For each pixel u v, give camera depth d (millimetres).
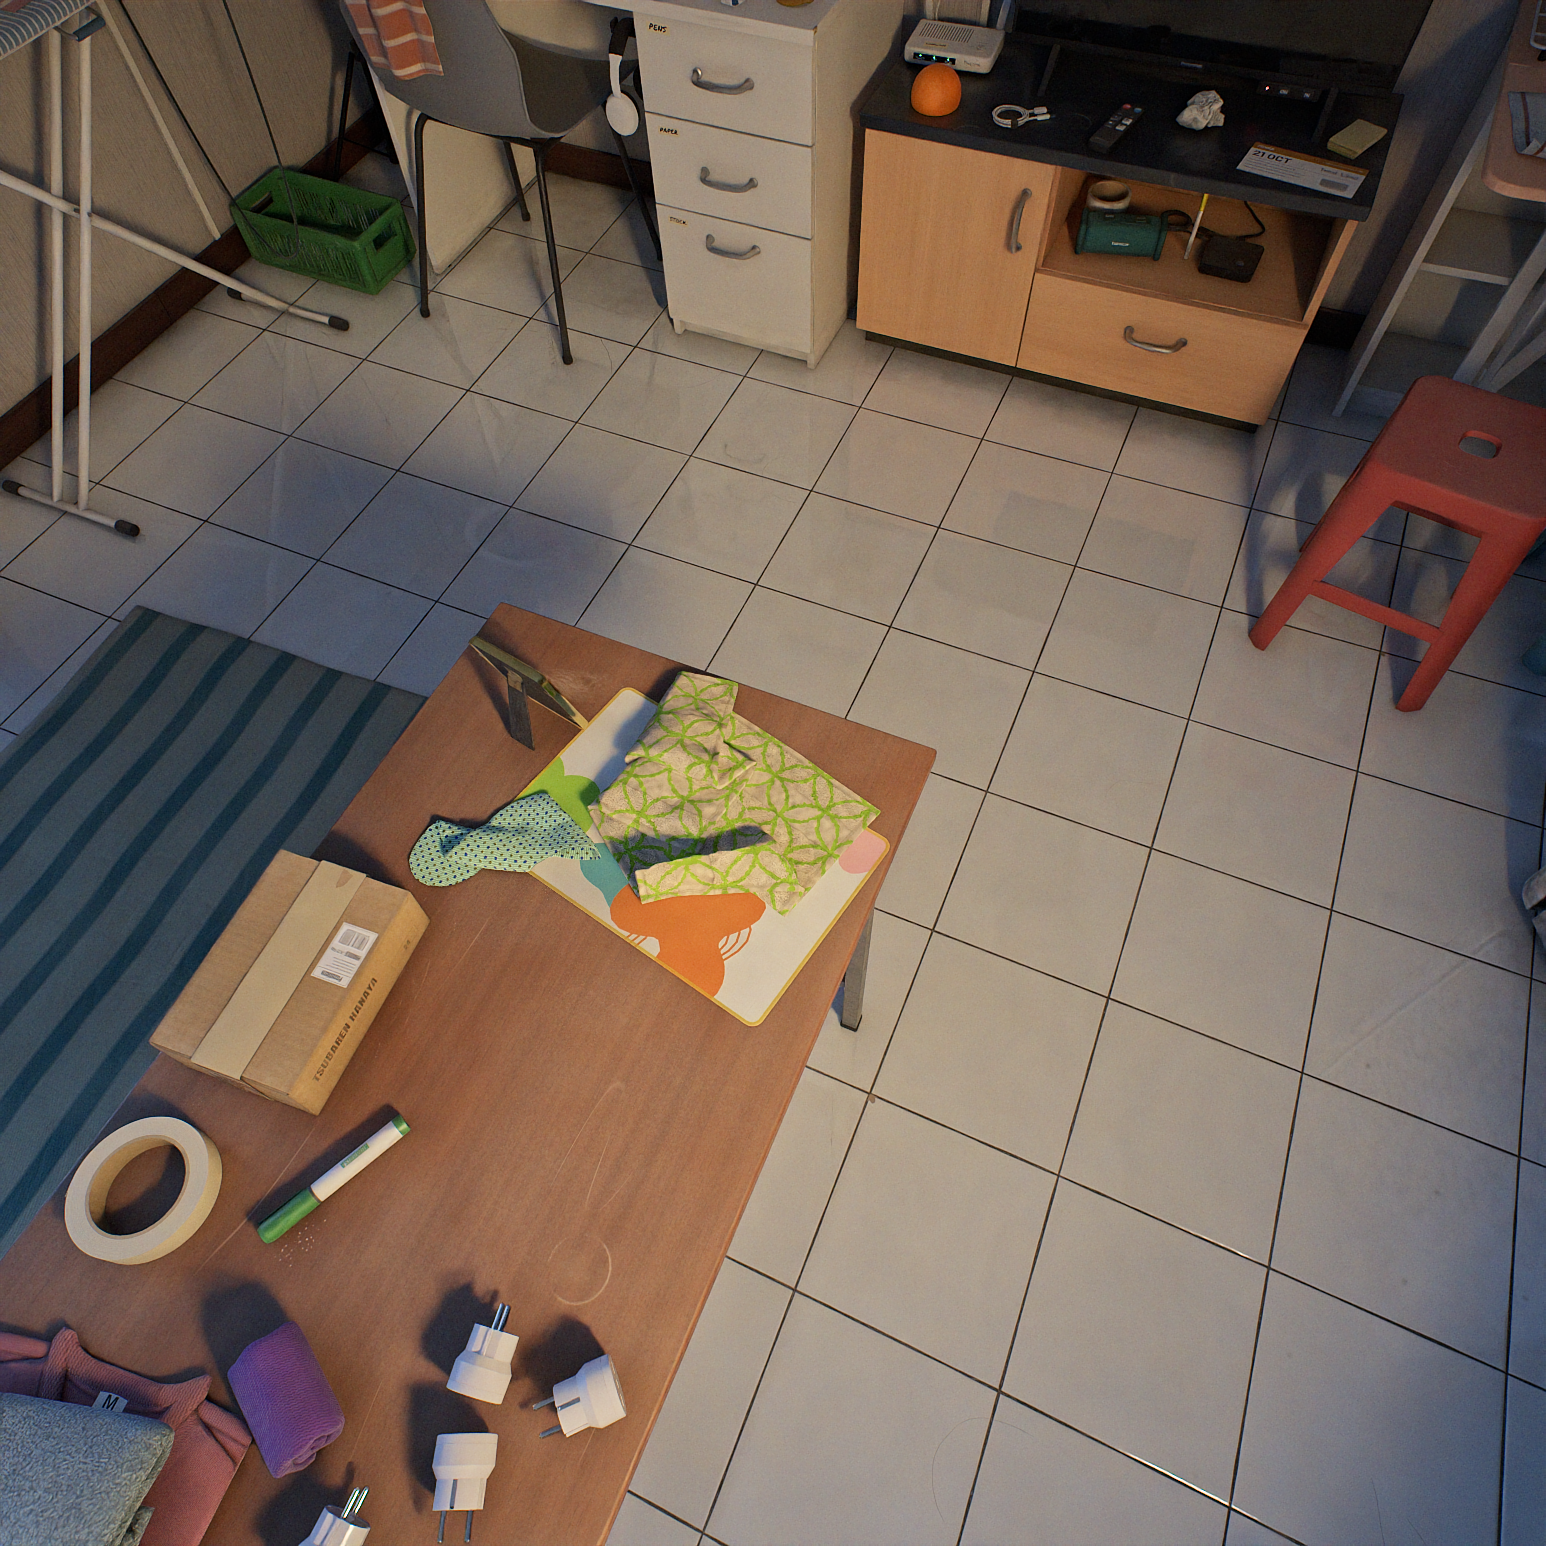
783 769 1144
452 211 2837
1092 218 2303
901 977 1794
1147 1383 1478
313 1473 827
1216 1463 1430
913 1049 1728
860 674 2134
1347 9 1978
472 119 2312
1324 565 1939
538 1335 870
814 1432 1458
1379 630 2155
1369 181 2014
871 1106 1682
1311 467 2403
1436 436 1802
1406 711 2047
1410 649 2127
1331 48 2030
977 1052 1723
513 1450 830
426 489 2449
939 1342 1509
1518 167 1705
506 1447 831
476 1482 791
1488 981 1765
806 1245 1579
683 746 1122
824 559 2302
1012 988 1778
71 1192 917
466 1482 787
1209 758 2006
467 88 2235
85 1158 931
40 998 1816
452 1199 927
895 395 2576
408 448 2523
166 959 1846
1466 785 1961
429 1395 851
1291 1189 1604
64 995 1818
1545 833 1905
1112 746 2027
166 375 2683
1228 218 2397
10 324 2440
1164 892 1863
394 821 1129
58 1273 907
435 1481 821
